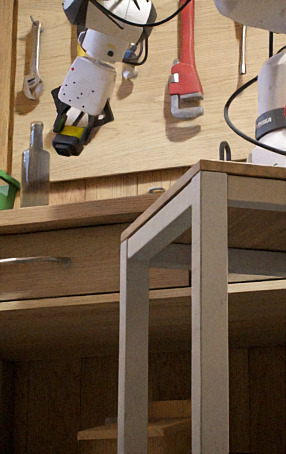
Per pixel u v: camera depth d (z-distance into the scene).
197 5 3.037
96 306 2.370
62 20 3.176
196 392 1.538
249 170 1.614
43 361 2.996
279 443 2.728
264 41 2.944
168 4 3.068
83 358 2.958
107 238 2.363
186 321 2.501
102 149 3.040
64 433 2.929
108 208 2.318
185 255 1.941
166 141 2.979
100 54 2.607
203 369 1.531
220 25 2.999
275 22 1.881
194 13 3.034
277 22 1.881
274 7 1.858
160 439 2.317
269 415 2.752
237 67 2.955
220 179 1.600
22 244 2.430
